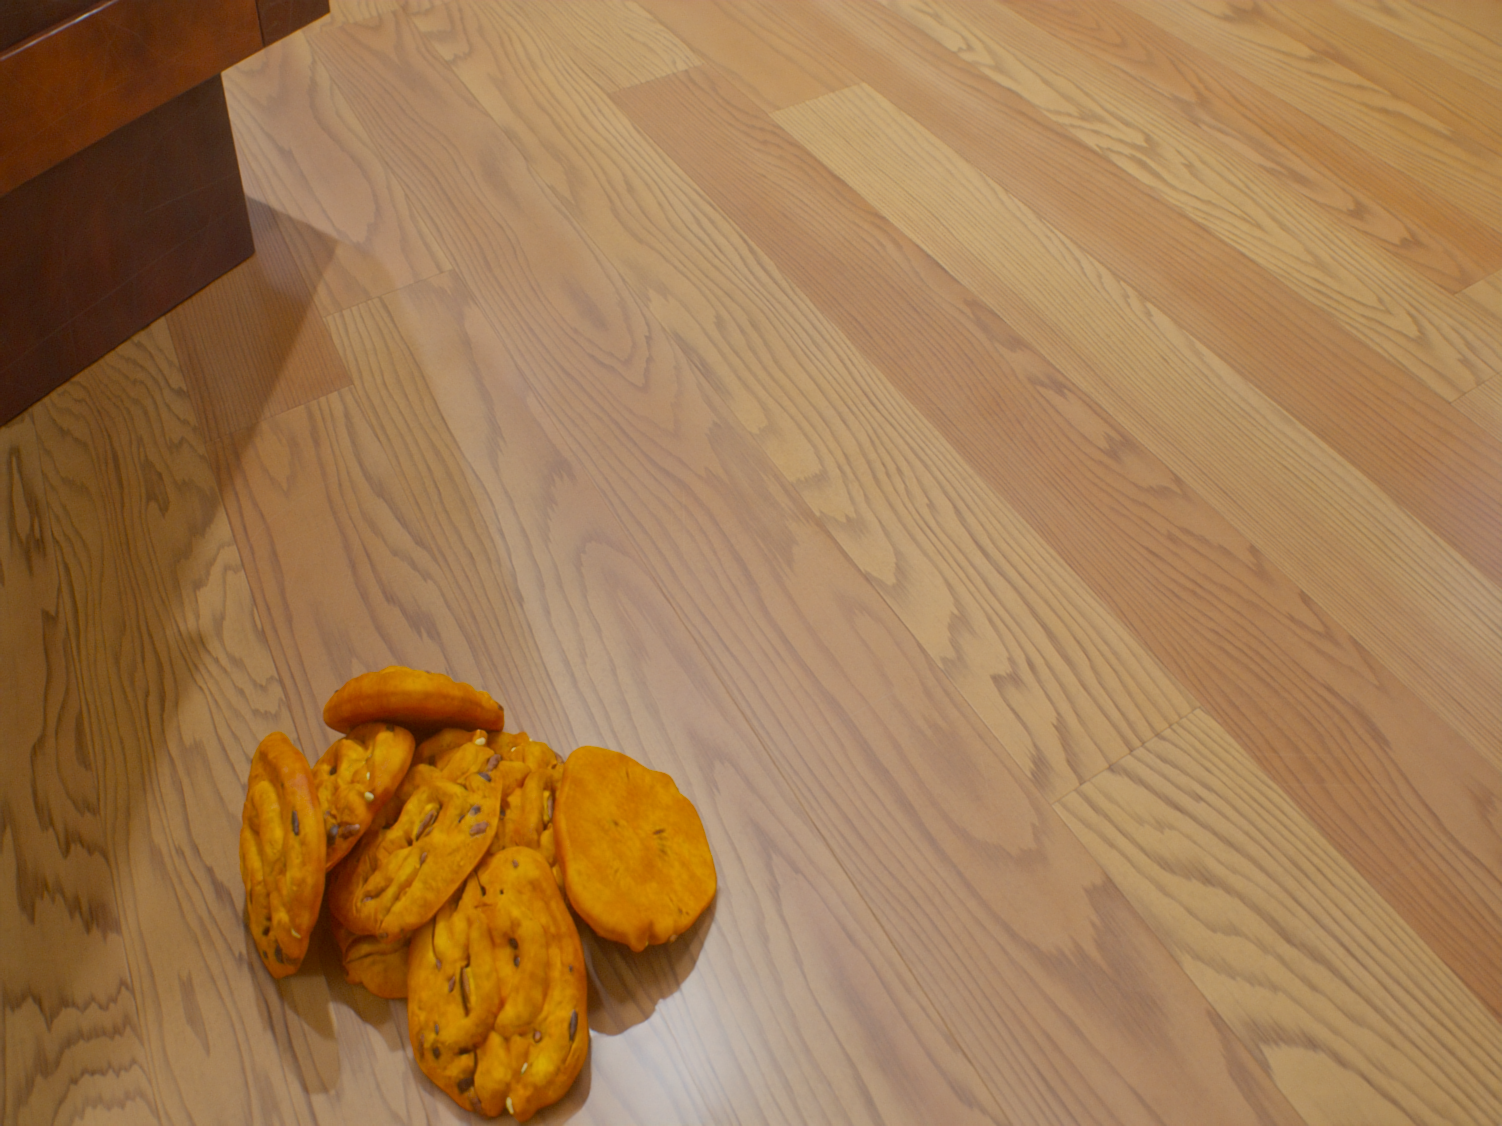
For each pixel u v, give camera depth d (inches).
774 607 27.93
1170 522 29.40
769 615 27.77
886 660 26.81
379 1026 21.50
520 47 48.02
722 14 49.49
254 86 46.76
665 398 33.03
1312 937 22.08
